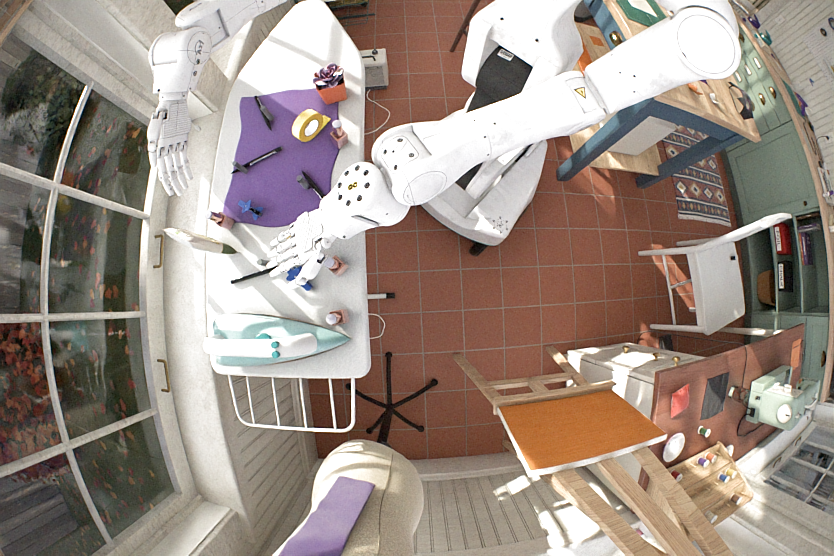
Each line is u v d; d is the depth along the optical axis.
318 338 0.542
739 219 1.461
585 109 0.376
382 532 0.421
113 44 0.289
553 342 1.473
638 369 0.893
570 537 0.720
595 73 0.344
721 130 0.712
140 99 0.488
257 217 0.605
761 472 0.636
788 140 0.770
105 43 0.271
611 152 1.283
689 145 1.510
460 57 1.533
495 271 1.485
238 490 0.668
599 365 1.110
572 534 0.733
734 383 0.717
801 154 0.690
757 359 0.719
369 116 1.517
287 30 0.630
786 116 0.706
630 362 1.031
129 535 0.339
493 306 1.479
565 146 1.510
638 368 0.905
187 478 0.633
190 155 0.694
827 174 0.545
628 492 0.434
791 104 0.620
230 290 0.603
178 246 0.684
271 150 0.602
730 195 1.504
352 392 0.614
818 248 0.845
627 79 0.296
